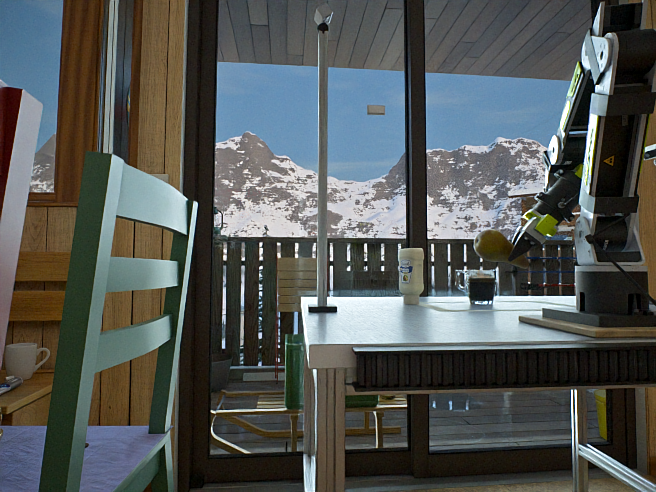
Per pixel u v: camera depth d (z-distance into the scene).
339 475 0.502
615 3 1.828
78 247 0.545
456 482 1.612
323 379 0.507
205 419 1.600
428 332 0.597
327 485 0.507
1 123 0.344
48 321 1.464
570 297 1.424
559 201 0.795
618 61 0.561
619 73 0.576
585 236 0.640
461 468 1.647
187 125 1.606
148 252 1.513
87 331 0.540
